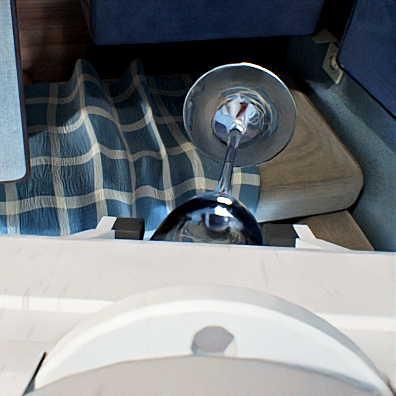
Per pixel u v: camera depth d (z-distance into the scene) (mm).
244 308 76
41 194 1065
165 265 123
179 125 1259
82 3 1237
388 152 1196
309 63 1482
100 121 1177
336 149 1262
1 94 671
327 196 1204
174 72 1633
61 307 106
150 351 77
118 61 1561
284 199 1177
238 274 119
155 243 137
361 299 108
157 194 1098
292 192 1177
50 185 1080
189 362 51
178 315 76
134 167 1138
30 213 1045
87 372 53
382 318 101
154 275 118
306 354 75
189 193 1120
